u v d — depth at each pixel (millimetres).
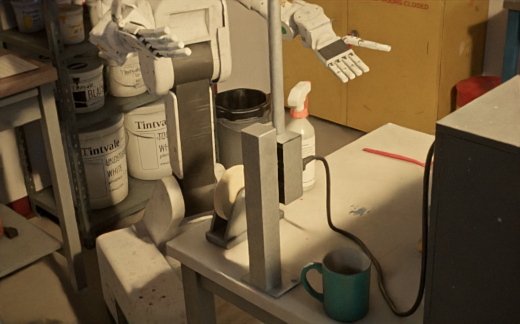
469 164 911
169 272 2263
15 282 2909
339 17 3803
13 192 3310
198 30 1959
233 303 1401
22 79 2361
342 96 3973
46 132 2517
